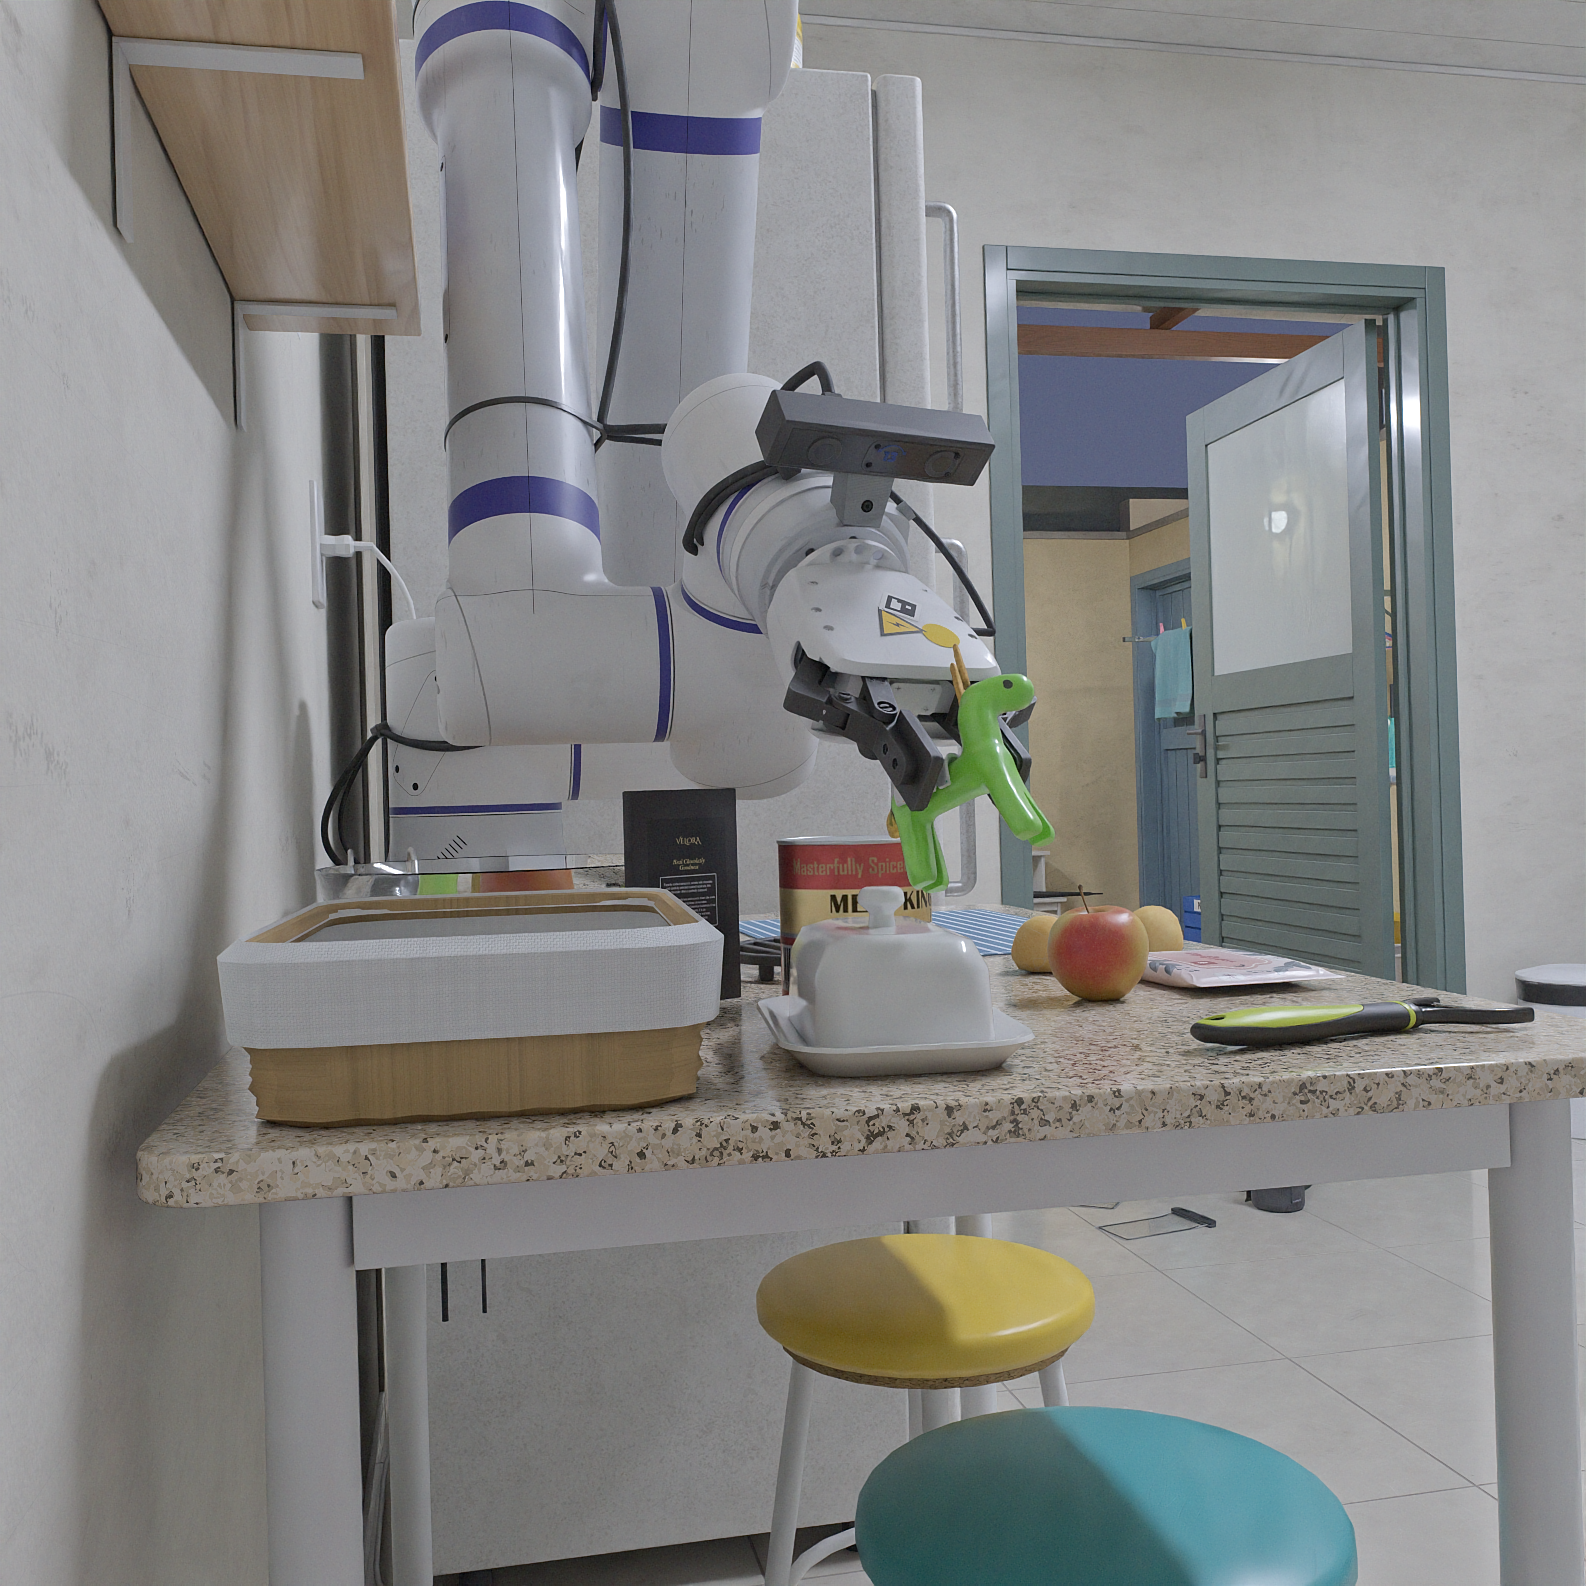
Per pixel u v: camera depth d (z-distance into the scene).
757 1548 1.820
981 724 0.721
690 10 1.155
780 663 0.800
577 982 0.625
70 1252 0.548
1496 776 3.985
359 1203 0.638
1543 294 4.028
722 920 0.975
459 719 0.937
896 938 0.723
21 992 0.497
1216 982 0.935
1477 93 3.993
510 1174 0.604
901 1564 0.881
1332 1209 3.170
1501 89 4.008
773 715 0.978
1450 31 3.781
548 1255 1.701
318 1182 0.589
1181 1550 0.864
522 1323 1.695
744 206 1.248
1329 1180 0.731
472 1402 1.683
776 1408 1.753
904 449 0.804
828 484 0.851
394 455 1.675
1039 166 3.738
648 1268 1.724
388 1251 0.641
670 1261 1.730
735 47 1.178
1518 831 3.997
